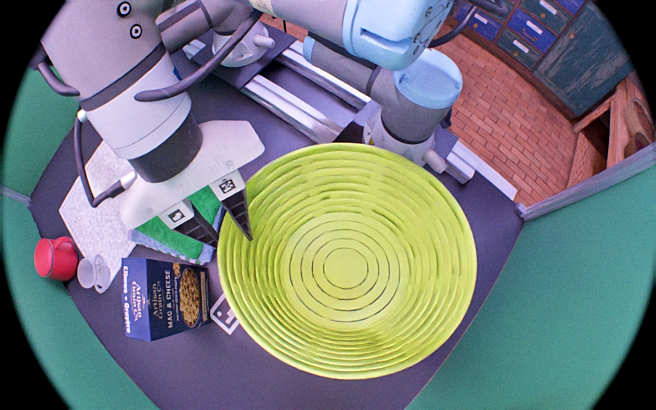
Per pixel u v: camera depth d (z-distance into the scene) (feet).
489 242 1.711
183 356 1.500
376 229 1.216
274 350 0.713
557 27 3.422
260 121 1.899
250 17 0.465
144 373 1.445
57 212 1.709
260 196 1.061
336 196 1.224
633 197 0.735
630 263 0.614
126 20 0.305
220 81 1.991
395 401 1.457
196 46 1.944
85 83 0.317
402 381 1.492
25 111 1.307
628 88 3.311
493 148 4.649
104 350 1.434
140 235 1.587
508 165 4.574
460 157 1.720
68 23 0.228
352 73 1.190
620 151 2.868
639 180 0.722
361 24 0.293
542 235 1.417
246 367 1.503
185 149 0.550
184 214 0.722
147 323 0.922
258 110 1.921
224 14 1.398
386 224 1.214
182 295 1.253
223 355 1.517
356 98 1.825
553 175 4.554
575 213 1.177
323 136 1.728
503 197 1.790
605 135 4.908
